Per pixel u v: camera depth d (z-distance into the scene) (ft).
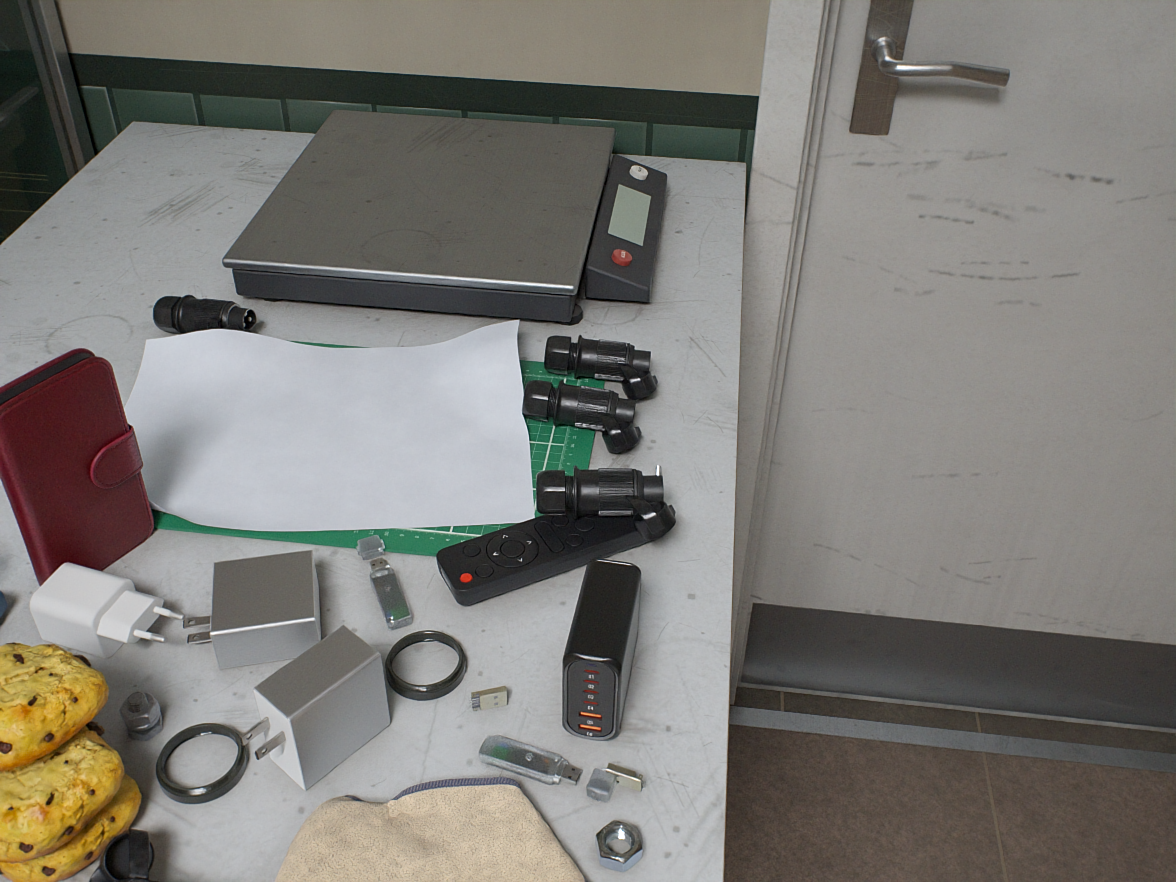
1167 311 4.306
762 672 5.821
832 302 4.459
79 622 2.083
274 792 1.930
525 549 2.302
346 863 1.754
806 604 5.490
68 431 2.119
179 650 2.170
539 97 3.894
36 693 1.705
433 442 2.655
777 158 3.882
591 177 3.440
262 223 3.182
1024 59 3.805
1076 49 3.765
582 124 3.937
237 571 2.194
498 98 3.915
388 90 3.946
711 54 3.732
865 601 5.429
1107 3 3.666
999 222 4.170
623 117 3.901
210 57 3.952
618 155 3.625
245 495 2.499
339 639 1.944
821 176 4.146
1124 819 5.371
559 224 3.204
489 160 3.521
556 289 2.957
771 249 4.096
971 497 4.966
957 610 5.391
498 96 3.910
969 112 3.936
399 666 2.147
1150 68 3.773
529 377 2.867
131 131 4.009
